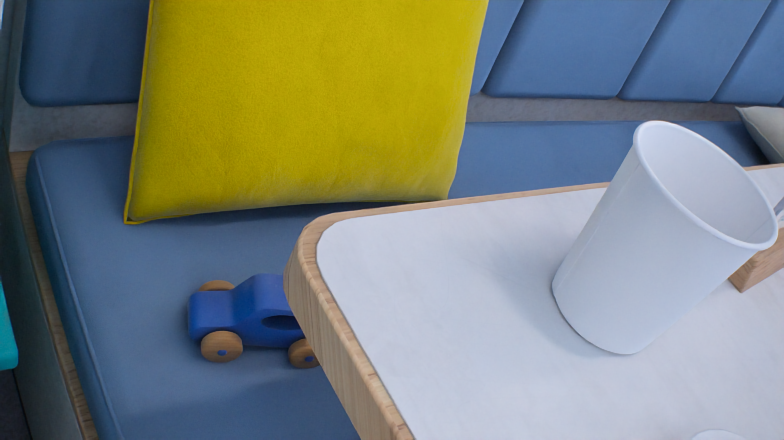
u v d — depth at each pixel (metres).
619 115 1.331
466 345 0.332
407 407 0.297
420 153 0.768
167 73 0.613
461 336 0.335
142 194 0.652
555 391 0.334
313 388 0.629
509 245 0.393
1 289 0.397
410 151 0.758
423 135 0.758
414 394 0.303
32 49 0.652
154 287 0.634
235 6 0.598
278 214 0.754
